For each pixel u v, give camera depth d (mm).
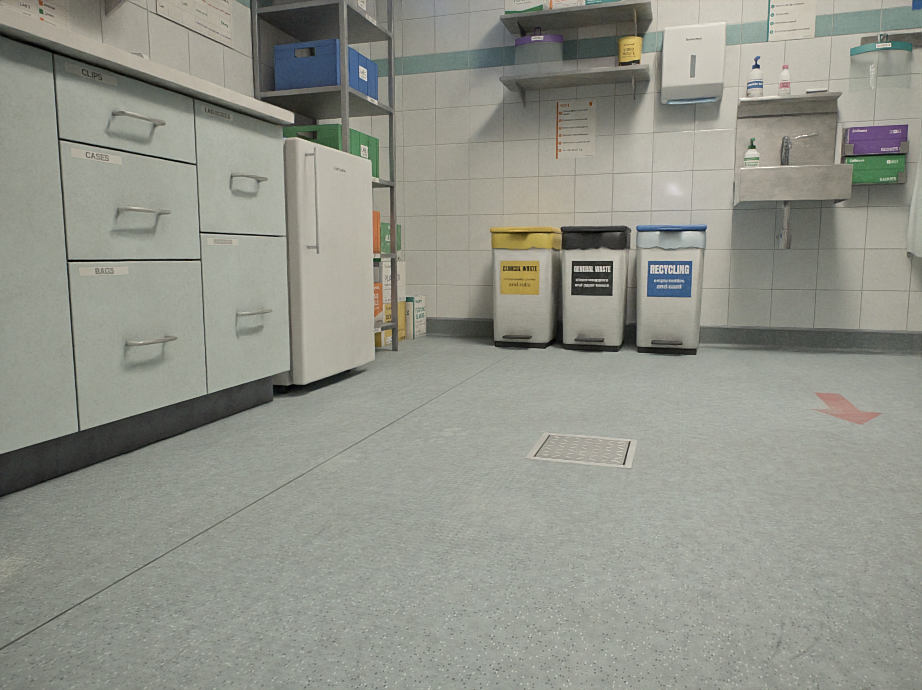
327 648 803
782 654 790
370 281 2673
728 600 914
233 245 1853
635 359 3045
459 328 3914
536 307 3372
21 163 1252
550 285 3373
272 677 748
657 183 3488
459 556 1049
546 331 3386
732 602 909
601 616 874
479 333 3879
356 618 869
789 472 1454
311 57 2808
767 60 3267
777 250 3349
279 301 2077
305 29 3008
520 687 730
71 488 1358
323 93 2781
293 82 2846
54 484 1382
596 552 1062
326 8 2753
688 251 3114
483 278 3837
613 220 3577
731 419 1926
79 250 1379
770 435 1754
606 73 3301
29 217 1271
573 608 894
